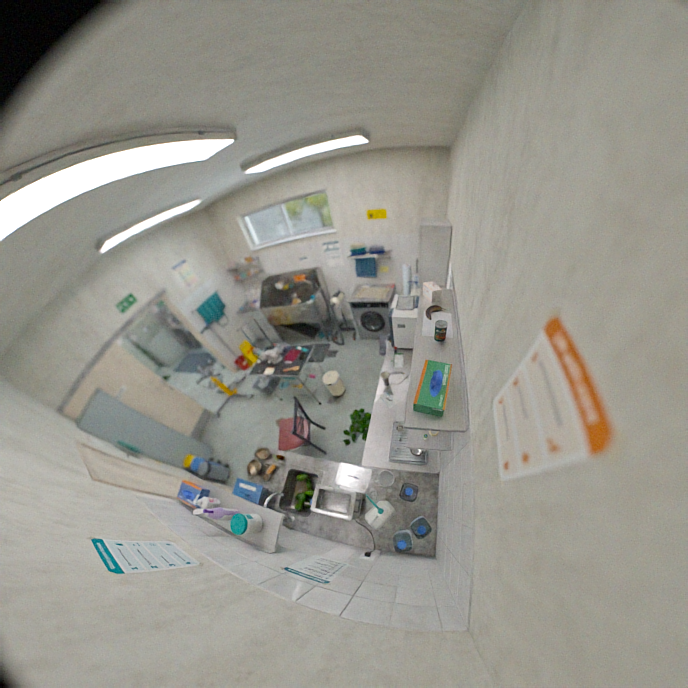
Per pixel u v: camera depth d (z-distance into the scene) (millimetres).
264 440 2388
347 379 2980
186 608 147
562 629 103
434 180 1634
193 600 179
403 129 813
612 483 121
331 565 678
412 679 161
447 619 366
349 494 1182
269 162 852
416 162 1463
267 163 858
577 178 123
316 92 266
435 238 1440
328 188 1719
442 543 871
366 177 1629
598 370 155
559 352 223
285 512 1161
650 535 70
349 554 886
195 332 2150
